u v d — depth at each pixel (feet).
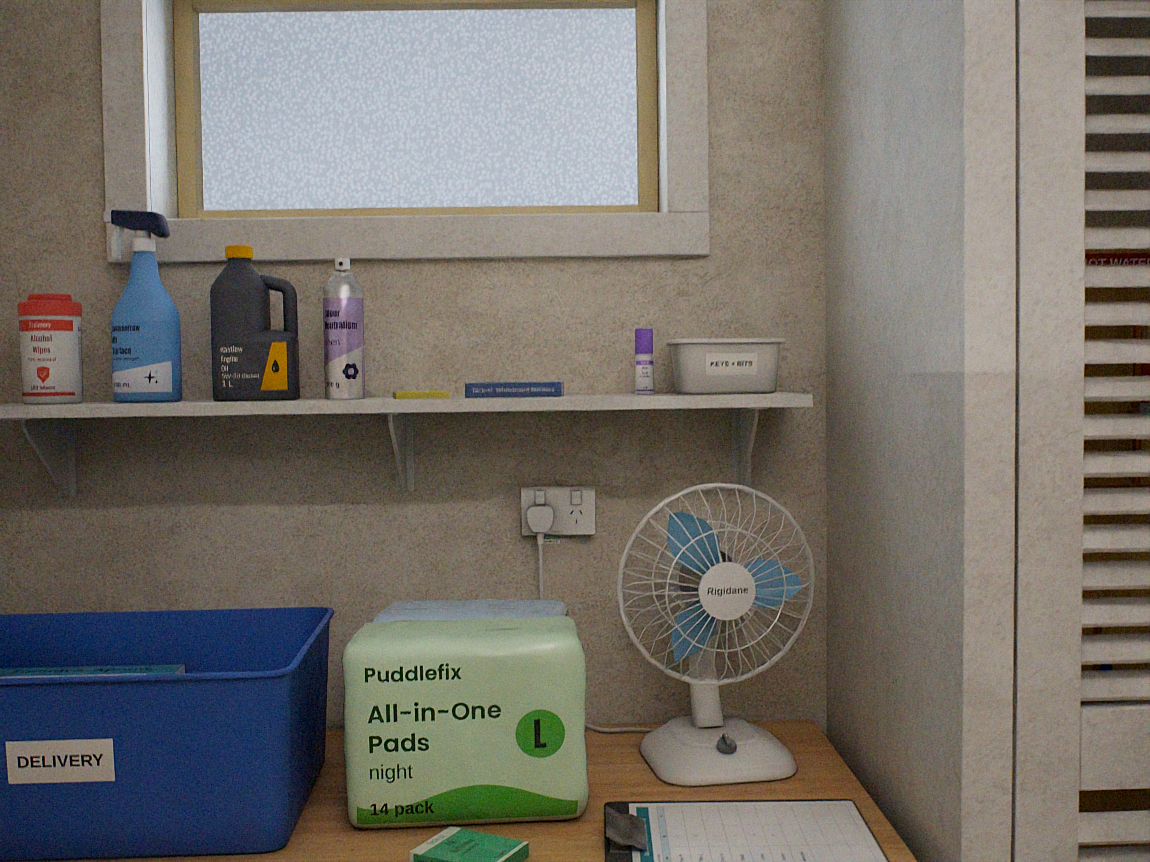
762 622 5.985
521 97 6.334
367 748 4.511
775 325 5.908
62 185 5.797
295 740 4.518
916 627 4.462
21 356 5.392
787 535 5.964
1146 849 4.092
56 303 5.355
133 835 4.299
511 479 5.920
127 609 5.912
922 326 4.335
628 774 5.178
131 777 4.276
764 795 4.894
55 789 4.259
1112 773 3.990
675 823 4.578
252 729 4.291
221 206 6.330
